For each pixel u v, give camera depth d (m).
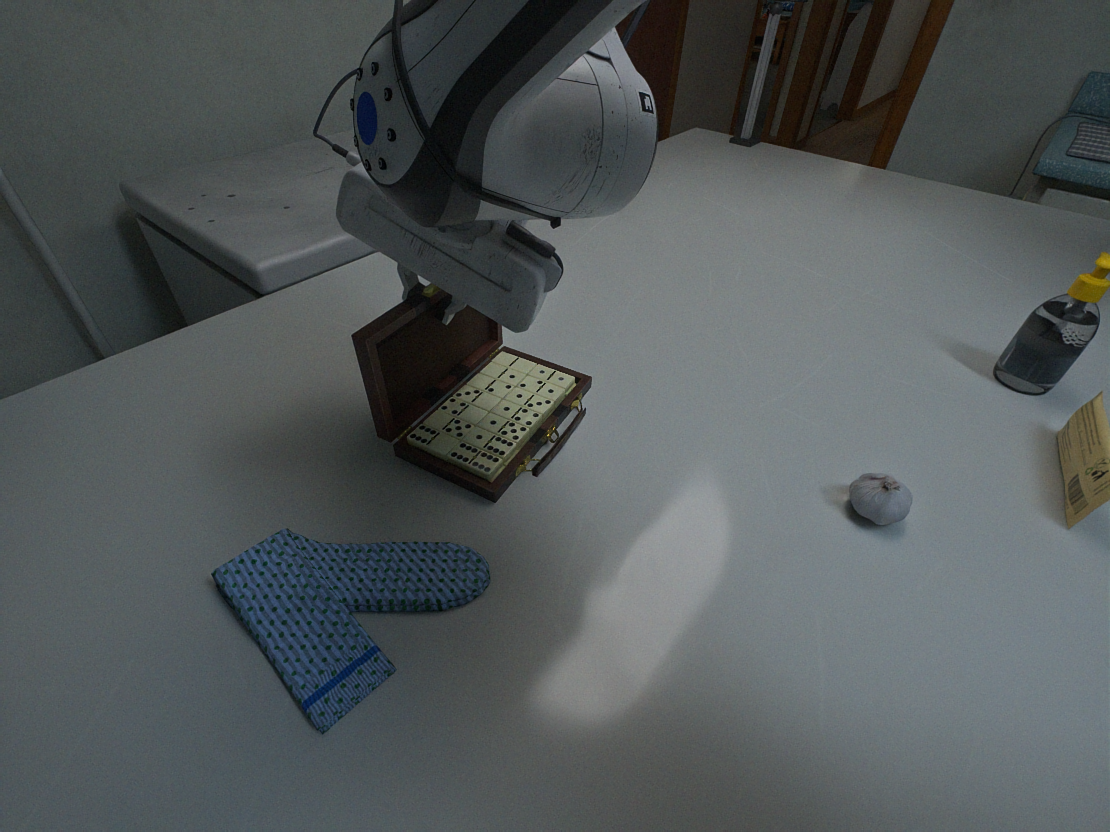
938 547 0.497
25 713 0.374
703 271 0.886
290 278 0.900
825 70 4.031
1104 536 0.512
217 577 0.429
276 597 0.423
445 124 0.247
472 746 0.367
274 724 0.373
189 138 1.245
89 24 1.044
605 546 0.488
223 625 0.424
